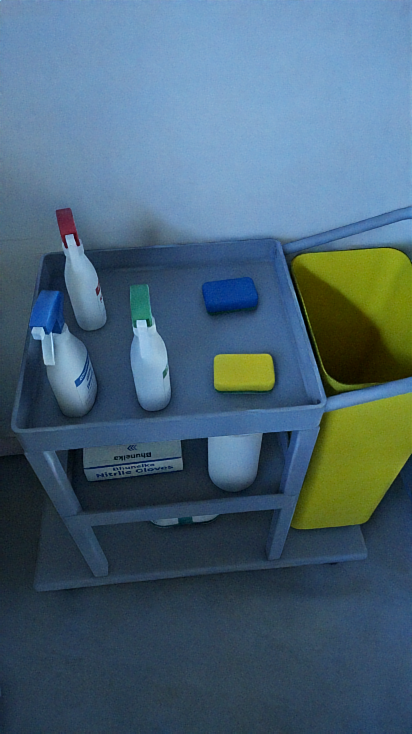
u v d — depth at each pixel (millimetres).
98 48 827
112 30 810
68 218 821
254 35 833
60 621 1424
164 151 968
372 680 1330
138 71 858
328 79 896
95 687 1326
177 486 1121
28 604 1453
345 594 1459
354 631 1400
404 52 875
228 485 1090
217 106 913
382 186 1071
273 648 1376
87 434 796
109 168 985
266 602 1448
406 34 854
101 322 976
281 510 1108
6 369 1417
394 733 1262
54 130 921
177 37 825
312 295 1148
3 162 958
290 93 908
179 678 1336
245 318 998
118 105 897
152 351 768
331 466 1059
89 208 1048
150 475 1138
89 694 1317
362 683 1326
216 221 1100
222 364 882
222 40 834
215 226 1110
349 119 954
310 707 1294
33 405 871
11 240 1092
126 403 872
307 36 841
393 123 968
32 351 907
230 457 993
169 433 816
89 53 832
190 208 1069
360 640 1387
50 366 770
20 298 1220
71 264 882
